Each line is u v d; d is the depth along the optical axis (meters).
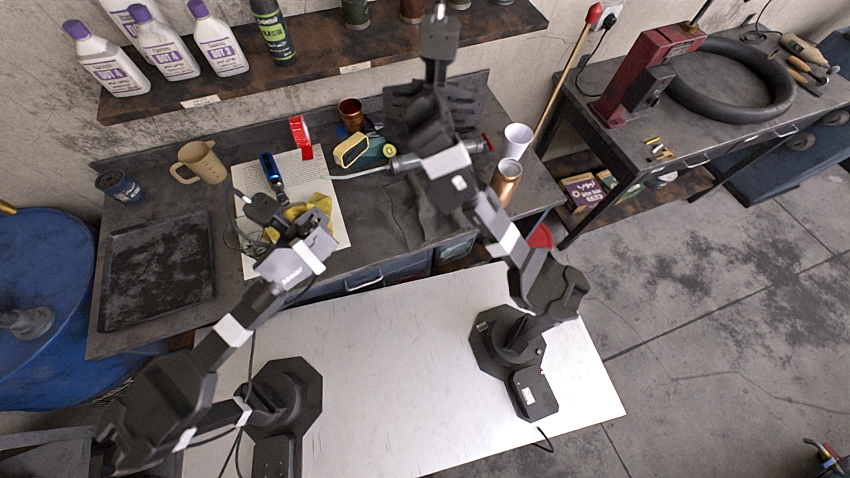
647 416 1.469
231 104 0.949
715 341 1.632
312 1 0.797
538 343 0.783
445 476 1.354
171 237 0.877
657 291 1.755
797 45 1.368
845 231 1.950
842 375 1.562
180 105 0.658
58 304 0.823
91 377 0.918
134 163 0.964
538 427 0.757
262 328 0.872
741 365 1.578
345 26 0.785
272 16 0.613
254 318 0.439
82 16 0.671
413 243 0.879
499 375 0.815
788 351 1.612
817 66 1.358
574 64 1.325
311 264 0.468
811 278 1.802
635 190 1.748
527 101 1.421
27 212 0.951
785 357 1.599
